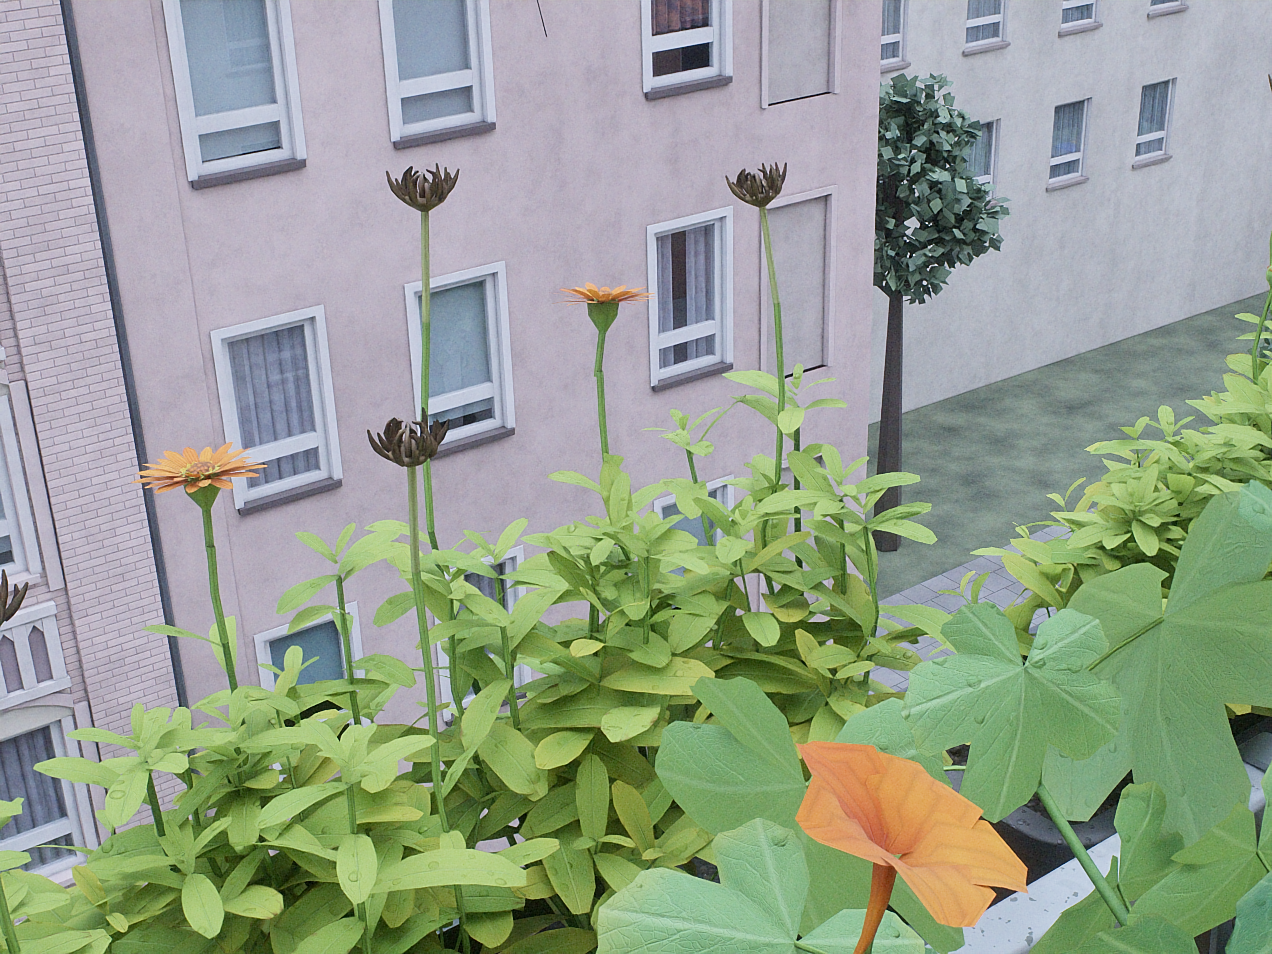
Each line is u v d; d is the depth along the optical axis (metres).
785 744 0.536
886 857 0.304
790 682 0.754
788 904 0.429
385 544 0.682
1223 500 0.571
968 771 0.456
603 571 0.731
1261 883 0.373
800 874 0.432
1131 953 0.366
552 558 0.742
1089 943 0.365
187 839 0.613
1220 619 0.588
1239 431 0.886
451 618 0.704
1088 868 0.515
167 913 0.653
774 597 0.773
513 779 0.691
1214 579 0.574
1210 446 0.887
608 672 0.748
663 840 0.728
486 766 0.711
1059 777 0.560
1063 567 0.881
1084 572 0.895
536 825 0.715
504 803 0.730
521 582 0.684
